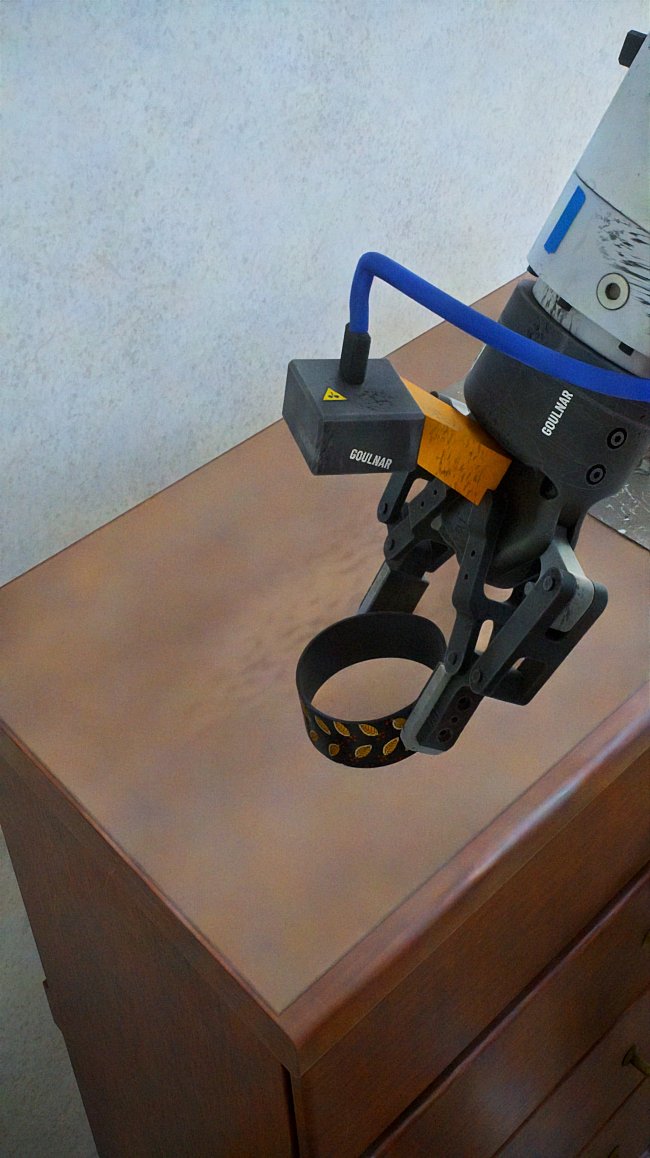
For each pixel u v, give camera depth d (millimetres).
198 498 1024
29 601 946
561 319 483
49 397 1087
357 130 1241
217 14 1063
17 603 946
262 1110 826
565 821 814
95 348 1104
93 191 1039
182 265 1141
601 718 840
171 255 1127
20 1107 1449
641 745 850
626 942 1023
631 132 457
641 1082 1235
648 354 471
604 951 995
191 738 844
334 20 1163
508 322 498
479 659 509
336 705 859
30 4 934
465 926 811
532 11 1372
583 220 469
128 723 856
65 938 1031
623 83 471
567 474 492
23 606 943
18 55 942
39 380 1072
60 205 1020
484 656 507
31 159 985
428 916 741
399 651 596
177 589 948
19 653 908
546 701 853
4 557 1118
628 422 486
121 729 852
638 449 500
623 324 466
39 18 944
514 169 1458
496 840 775
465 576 521
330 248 1278
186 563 969
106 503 1185
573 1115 1119
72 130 1002
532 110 1440
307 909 746
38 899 1043
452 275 1448
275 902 750
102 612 934
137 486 1206
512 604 533
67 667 896
